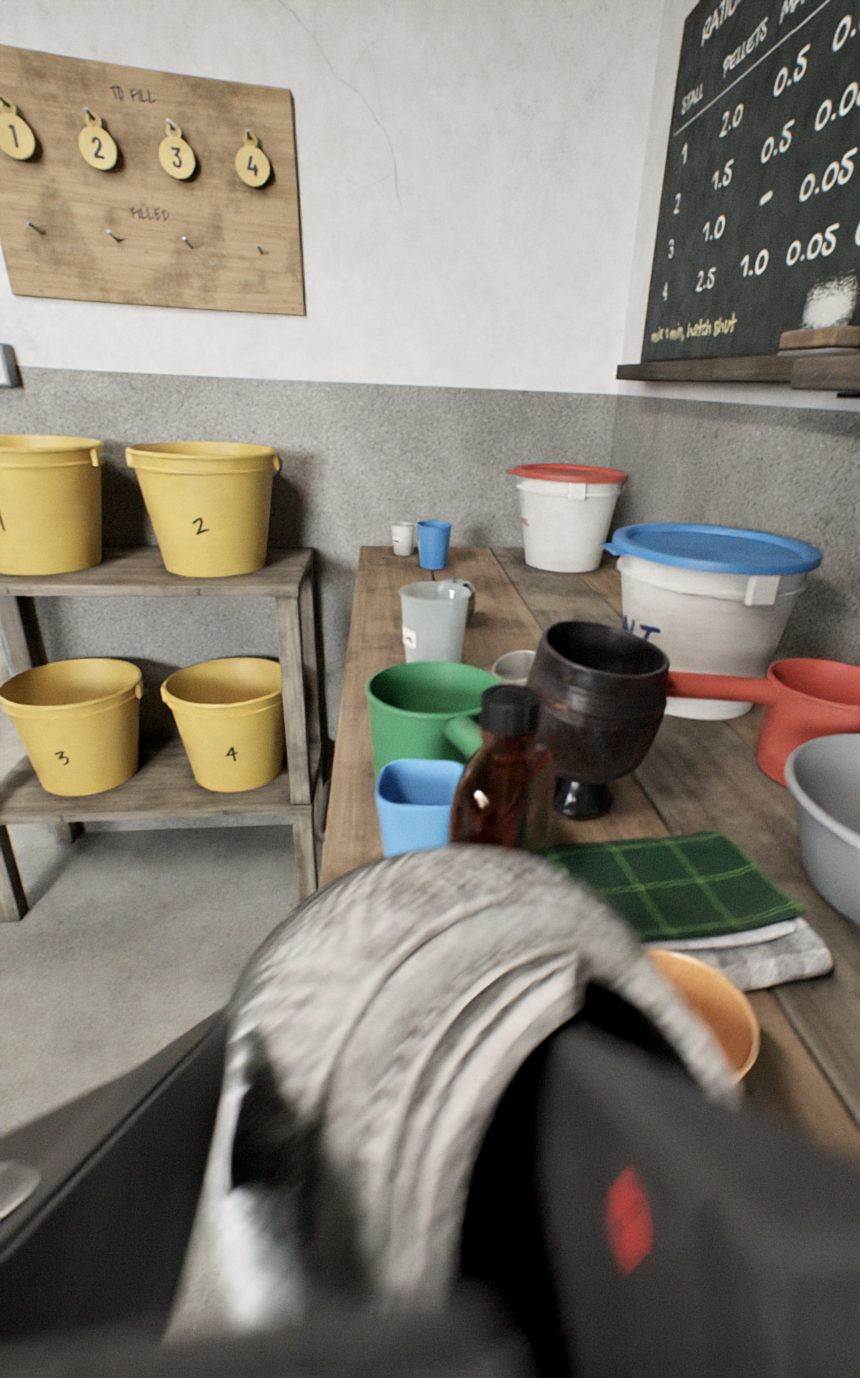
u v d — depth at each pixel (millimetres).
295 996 128
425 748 607
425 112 1430
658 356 1399
